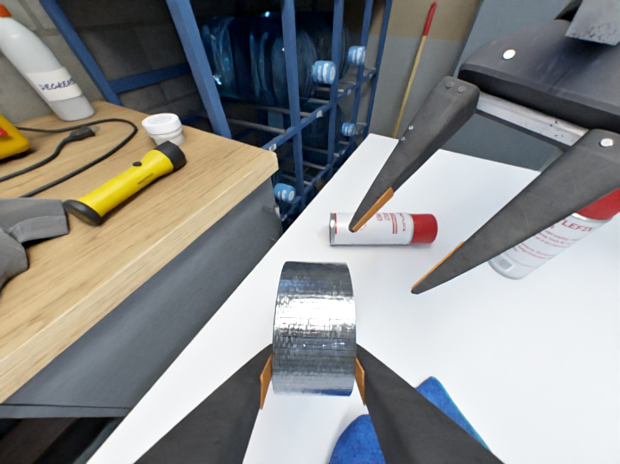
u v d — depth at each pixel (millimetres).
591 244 442
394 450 68
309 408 268
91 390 288
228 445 66
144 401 273
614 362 303
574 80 117
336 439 250
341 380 124
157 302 330
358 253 425
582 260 416
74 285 235
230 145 442
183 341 414
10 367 194
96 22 559
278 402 272
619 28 103
